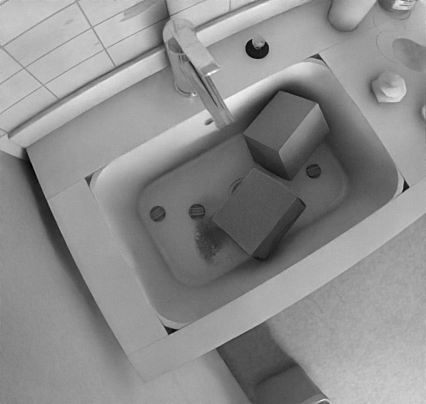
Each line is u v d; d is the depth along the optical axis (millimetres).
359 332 1158
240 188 501
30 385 255
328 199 584
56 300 399
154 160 535
